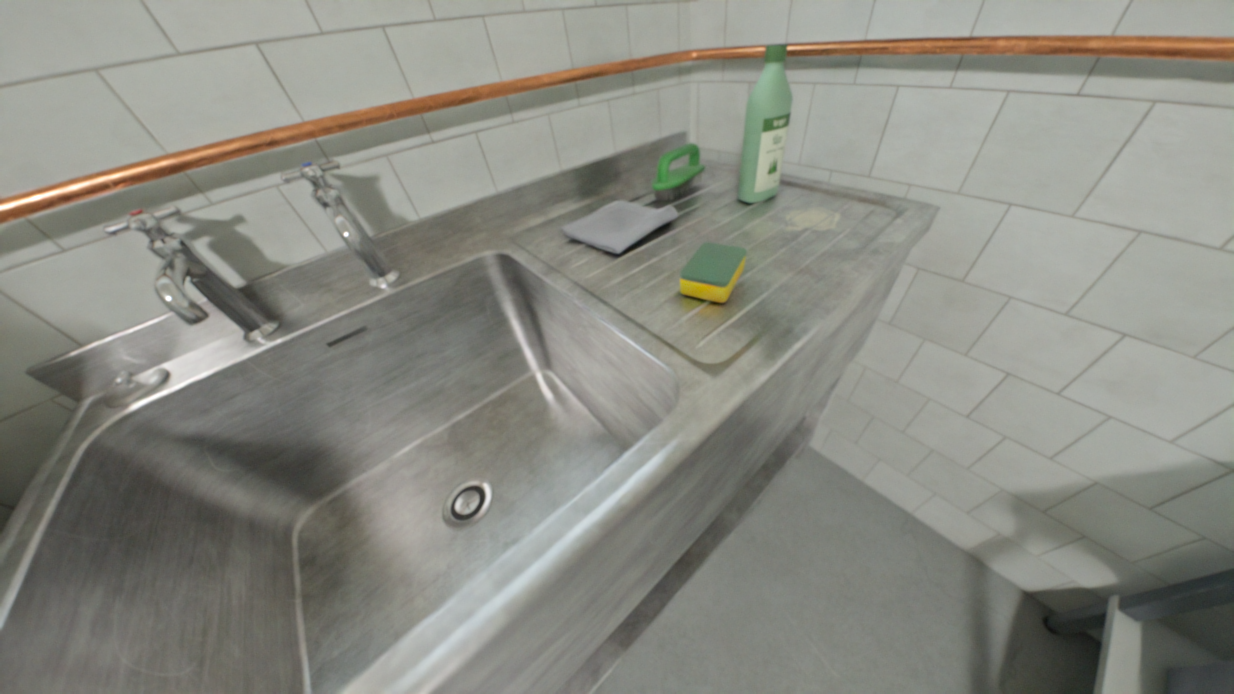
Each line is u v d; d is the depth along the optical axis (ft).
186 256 1.261
